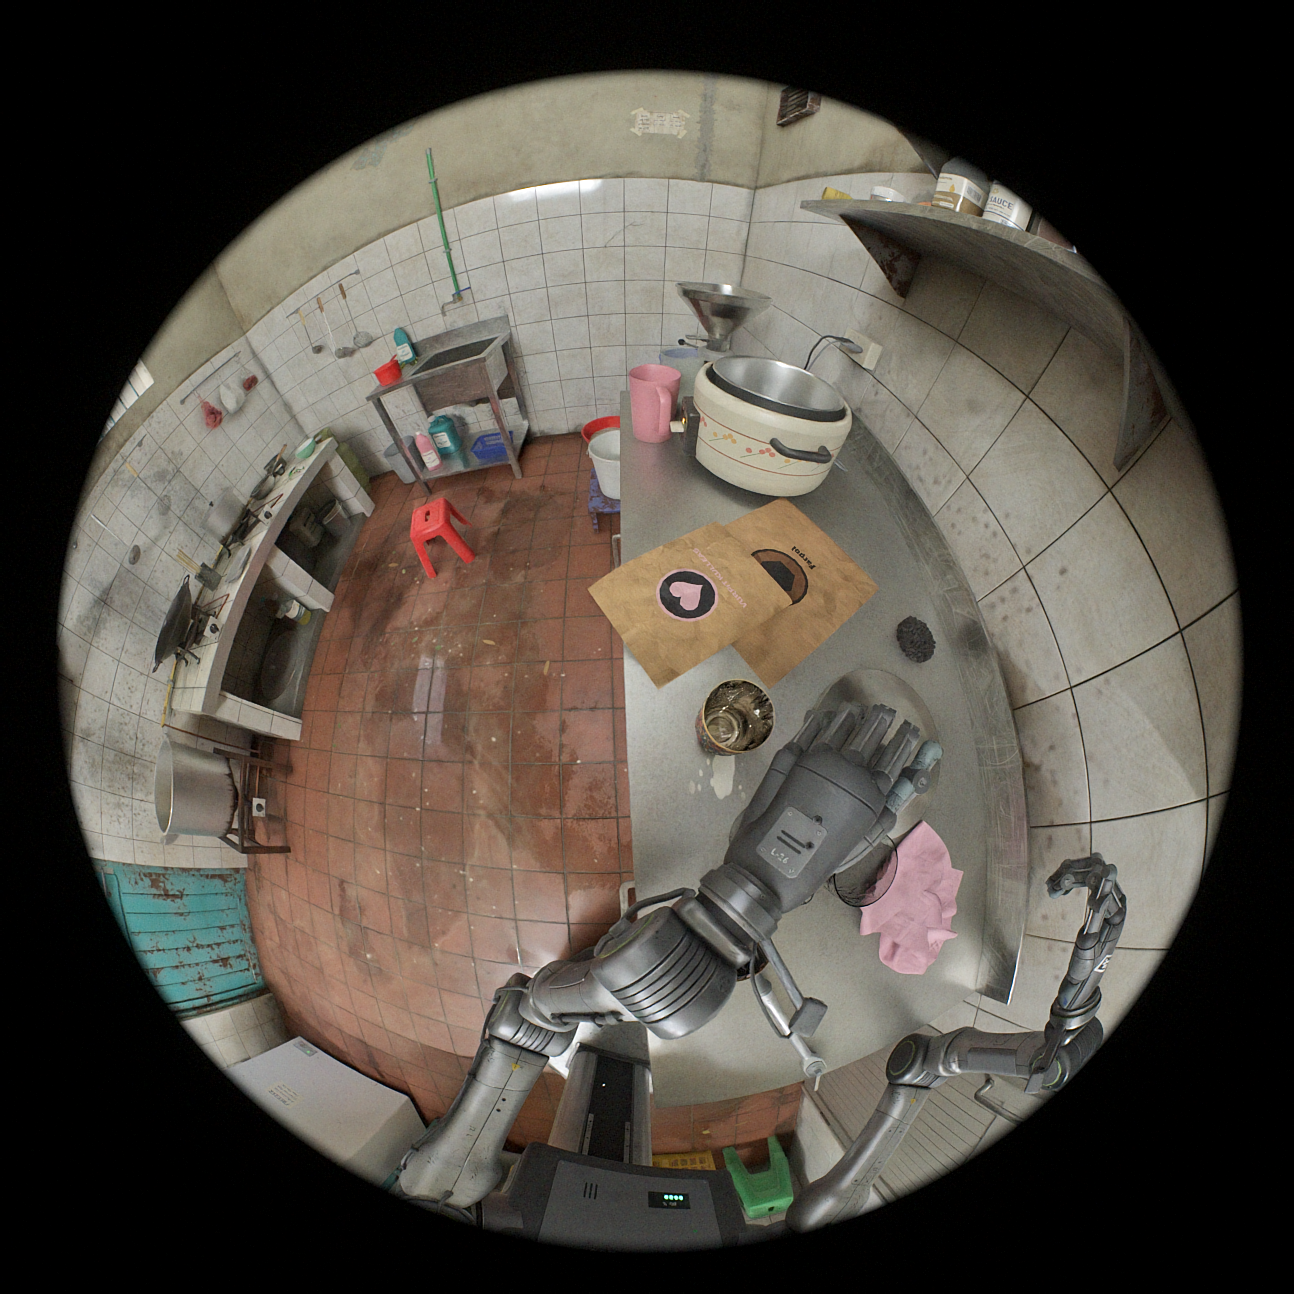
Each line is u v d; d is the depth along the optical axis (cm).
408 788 107.3
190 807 39.1
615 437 130.1
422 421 154.8
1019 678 32.6
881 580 51.1
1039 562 26.8
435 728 117.0
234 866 66.8
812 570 50.7
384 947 79.3
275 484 98.8
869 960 28.5
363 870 91.7
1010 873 26.4
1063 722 23.7
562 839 104.8
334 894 84.4
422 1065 54.0
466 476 173.4
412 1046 58.5
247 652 106.6
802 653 45.0
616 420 178.9
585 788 111.7
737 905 16.5
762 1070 22.0
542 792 110.5
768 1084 20.6
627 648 44.7
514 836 104.0
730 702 40.3
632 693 42.5
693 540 51.7
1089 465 13.3
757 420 41.0
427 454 146.0
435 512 126.8
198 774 48.2
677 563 49.9
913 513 51.2
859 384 57.3
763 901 16.8
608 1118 29.1
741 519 54.2
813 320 63.2
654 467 59.2
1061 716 24.2
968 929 27.8
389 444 161.8
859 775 18.9
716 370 42.2
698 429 50.8
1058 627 24.8
